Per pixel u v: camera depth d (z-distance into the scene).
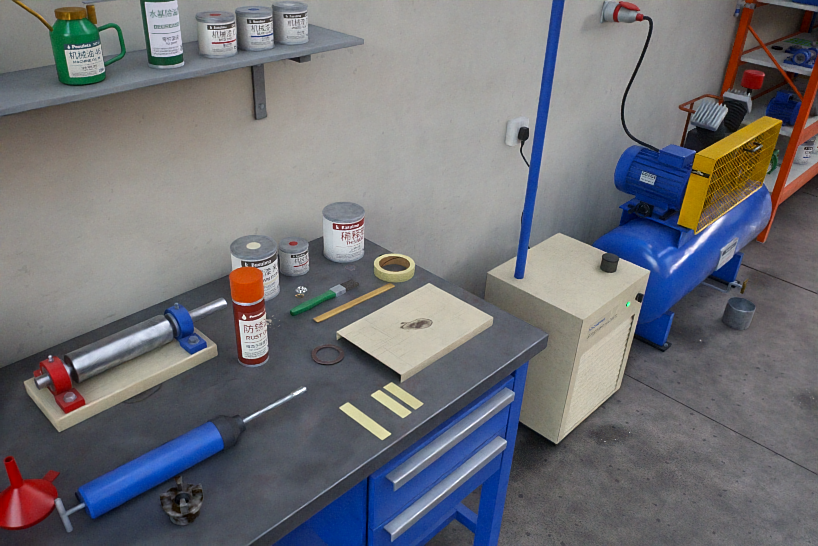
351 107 1.867
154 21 1.232
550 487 2.313
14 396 1.343
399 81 1.960
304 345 1.522
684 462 2.432
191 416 1.319
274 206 1.808
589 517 2.213
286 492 1.174
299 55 1.429
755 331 3.138
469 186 2.411
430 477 1.498
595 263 2.471
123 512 1.123
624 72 2.905
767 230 3.837
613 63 2.807
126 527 1.099
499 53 2.240
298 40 1.468
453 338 1.529
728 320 3.154
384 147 2.023
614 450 2.470
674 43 3.145
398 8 1.849
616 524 2.193
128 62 1.306
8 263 1.364
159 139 1.498
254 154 1.697
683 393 2.750
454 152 2.274
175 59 1.279
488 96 2.288
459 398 1.401
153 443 1.256
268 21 1.397
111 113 1.398
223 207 1.692
